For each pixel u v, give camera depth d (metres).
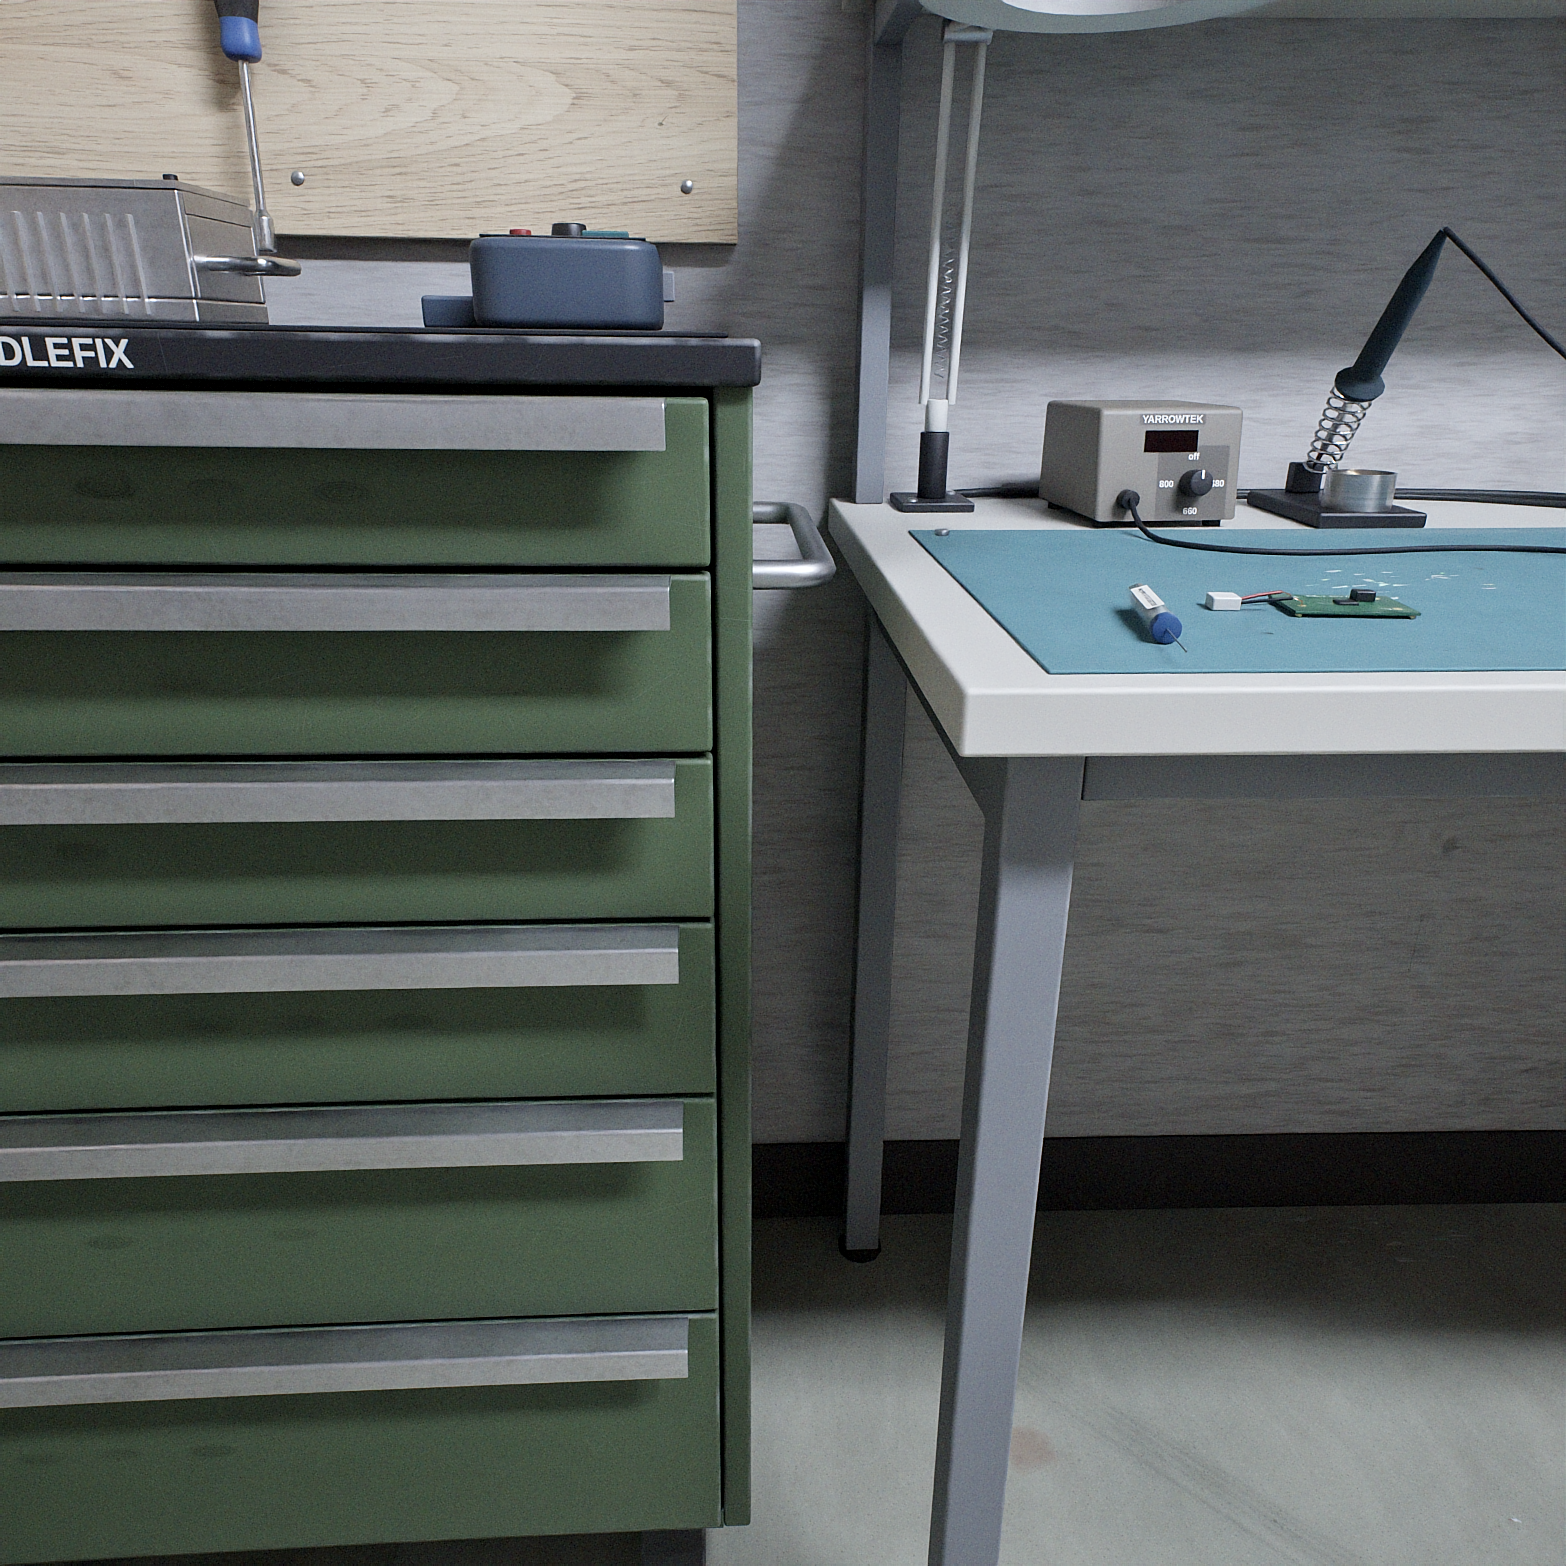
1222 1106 1.281
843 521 0.899
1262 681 0.473
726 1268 0.766
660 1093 0.695
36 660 0.583
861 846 1.070
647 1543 0.905
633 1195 0.721
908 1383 1.101
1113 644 0.521
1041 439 1.011
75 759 0.611
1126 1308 1.188
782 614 1.057
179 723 0.598
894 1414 1.069
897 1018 1.220
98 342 0.538
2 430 0.517
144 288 0.598
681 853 0.638
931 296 0.891
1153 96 0.920
